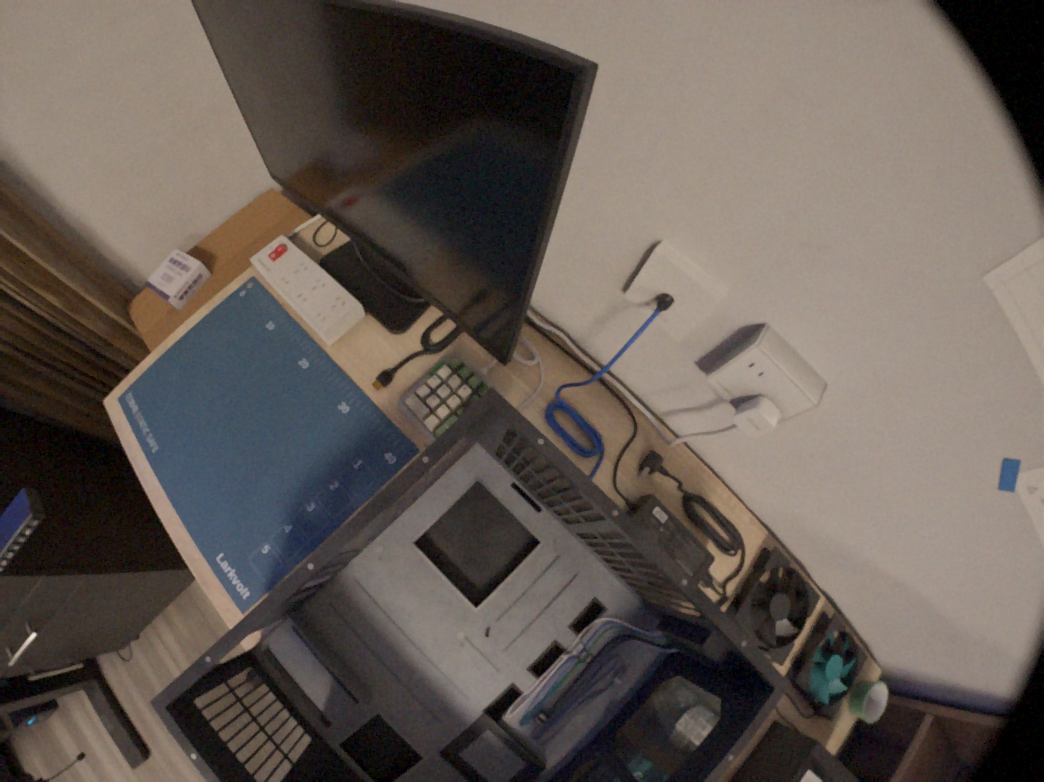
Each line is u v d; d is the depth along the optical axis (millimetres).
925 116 85
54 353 633
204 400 537
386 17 172
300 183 494
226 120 658
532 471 375
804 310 239
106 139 506
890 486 240
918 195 116
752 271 260
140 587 709
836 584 372
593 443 487
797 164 173
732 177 220
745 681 249
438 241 344
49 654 564
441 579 425
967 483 161
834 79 117
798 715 338
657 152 254
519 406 509
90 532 612
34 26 271
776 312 264
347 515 473
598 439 479
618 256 373
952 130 76
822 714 319
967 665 187
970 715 168
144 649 911
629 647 384
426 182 286
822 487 322
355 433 507
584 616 419
